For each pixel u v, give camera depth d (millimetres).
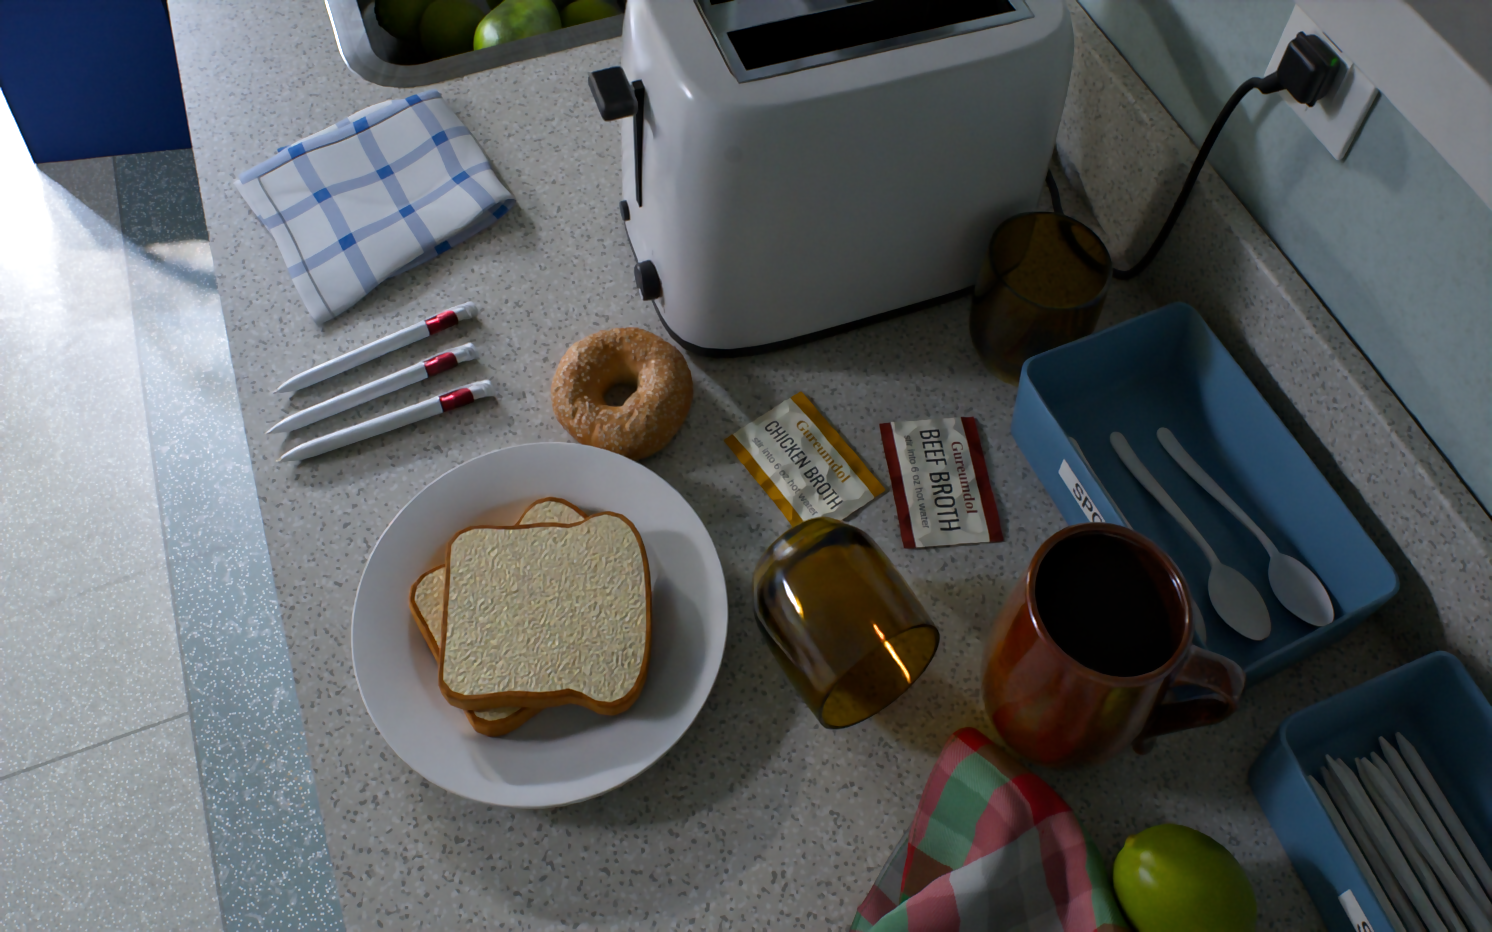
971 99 671
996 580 703
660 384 737
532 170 870
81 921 1447
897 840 620
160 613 1673
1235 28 703
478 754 625
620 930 592
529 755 627
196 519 1755
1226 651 678
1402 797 627
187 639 1653
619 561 668
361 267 803
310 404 755
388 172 851
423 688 646
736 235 690
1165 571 577
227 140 879
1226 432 740
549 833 616
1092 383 765
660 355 749
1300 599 694
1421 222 613
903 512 723
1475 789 621
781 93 637
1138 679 541
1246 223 725
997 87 672
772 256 709
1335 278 683
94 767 1551
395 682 643
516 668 632
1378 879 610
